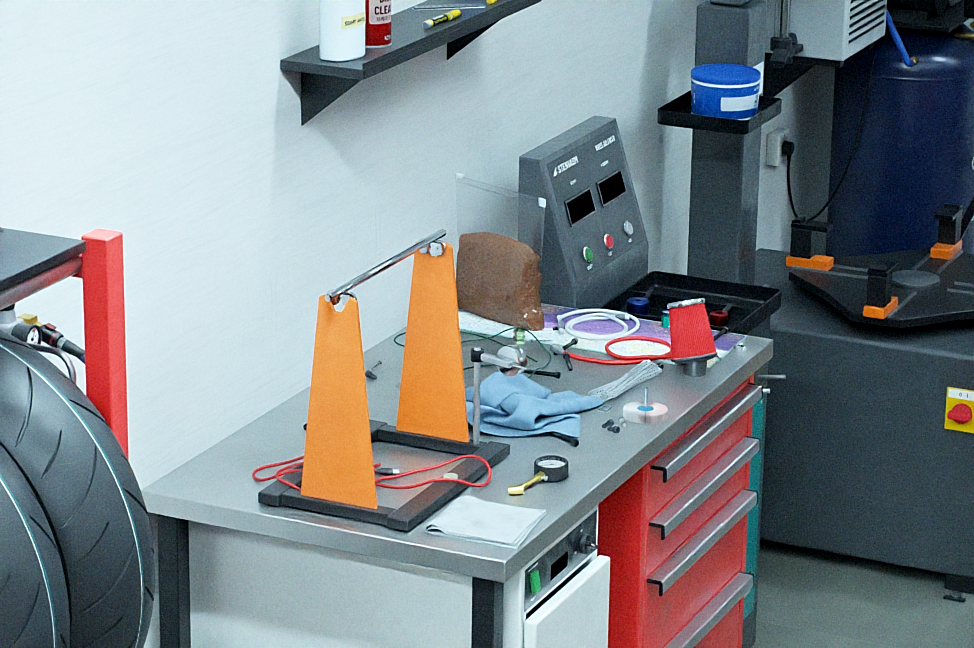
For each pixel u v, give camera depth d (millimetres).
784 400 6750
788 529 6839
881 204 7611
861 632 6481
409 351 5020
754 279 6913
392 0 5460
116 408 3738
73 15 4464
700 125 6461
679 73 6916
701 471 5488
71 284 4571
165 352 4872
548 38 6164
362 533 4684
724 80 6487
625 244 6098
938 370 6563
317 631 4880
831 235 7779
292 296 5263
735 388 5600
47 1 4392
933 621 6544
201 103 4862
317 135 5261
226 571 4927
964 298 6734
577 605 4849
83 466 3580
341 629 4857
